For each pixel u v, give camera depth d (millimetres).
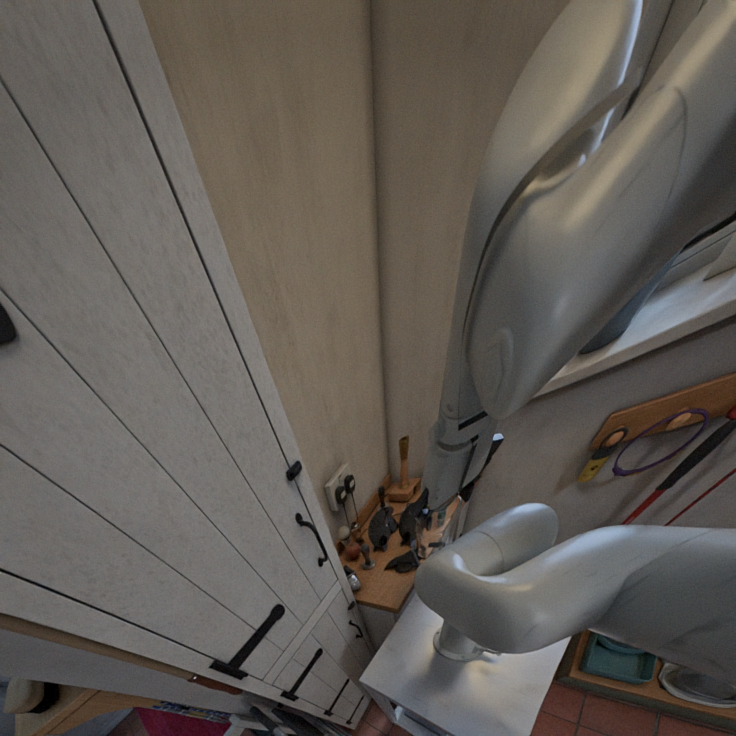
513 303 174
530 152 170
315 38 502
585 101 163
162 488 279
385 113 592
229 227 453
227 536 351
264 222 487
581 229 155
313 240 556
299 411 623
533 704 404
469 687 454
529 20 504
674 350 602
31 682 505
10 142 199
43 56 205
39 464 222
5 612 234
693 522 784
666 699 926
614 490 785
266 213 487
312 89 510
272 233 499
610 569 174
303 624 578
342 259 614
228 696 757
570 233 157
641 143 149
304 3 485
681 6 540
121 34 224
